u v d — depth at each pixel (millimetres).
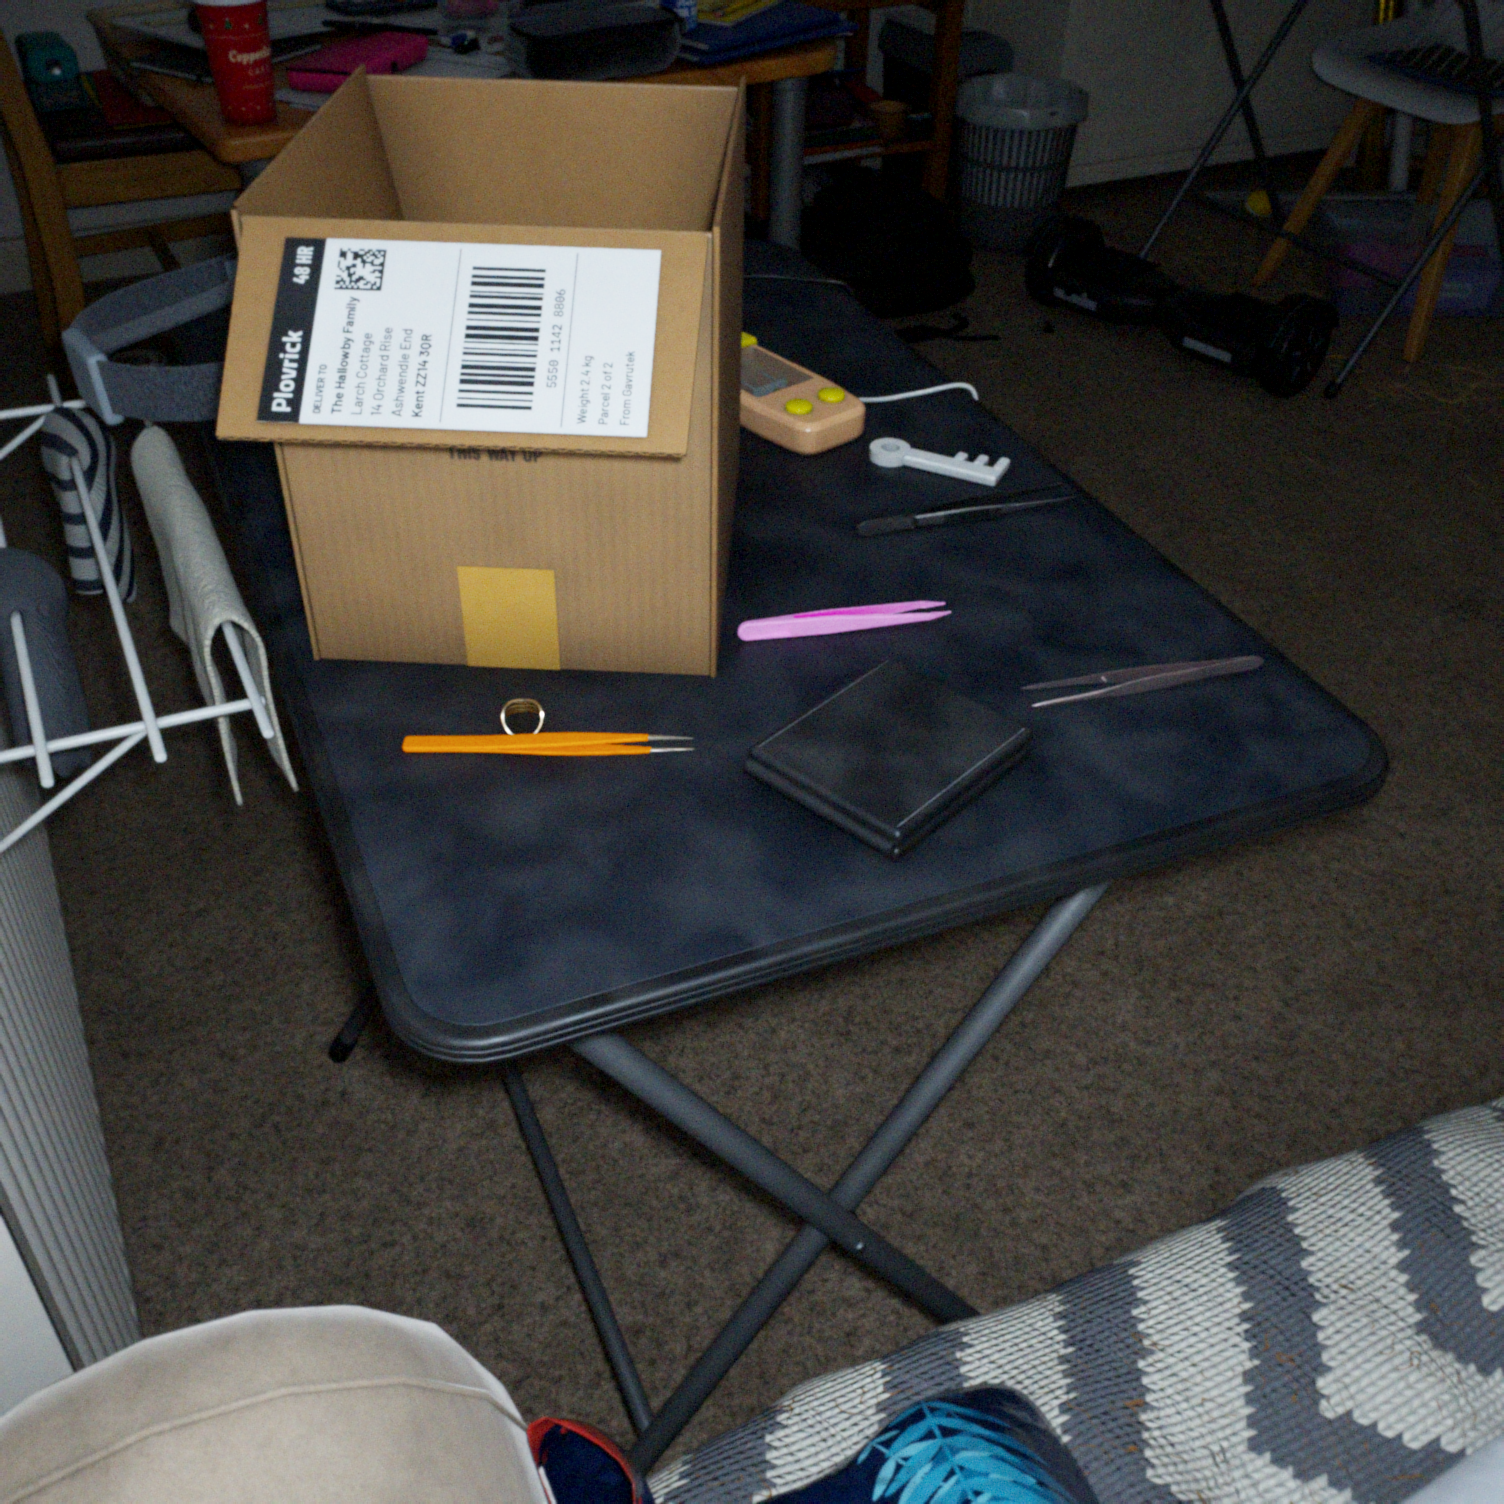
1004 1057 1554
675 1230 1389
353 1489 543
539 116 843
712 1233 1387
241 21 1751
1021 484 964
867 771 708
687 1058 1546
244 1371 568
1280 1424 766
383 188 846
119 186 2416
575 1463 670
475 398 633
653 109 838
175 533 983
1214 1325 810
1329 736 765
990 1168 1448
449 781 725
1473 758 1952
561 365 637
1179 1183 1438
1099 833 704
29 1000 1013
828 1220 895
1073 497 941
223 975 1623
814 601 854
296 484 740
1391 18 3490
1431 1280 827
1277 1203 891
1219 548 2350
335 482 738
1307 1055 1563
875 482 962
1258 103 3592
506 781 726
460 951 639
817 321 1158
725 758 743
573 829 700
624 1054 740
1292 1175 919
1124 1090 1523
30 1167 827
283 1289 1335
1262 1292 827
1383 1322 806
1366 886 1762
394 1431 570
